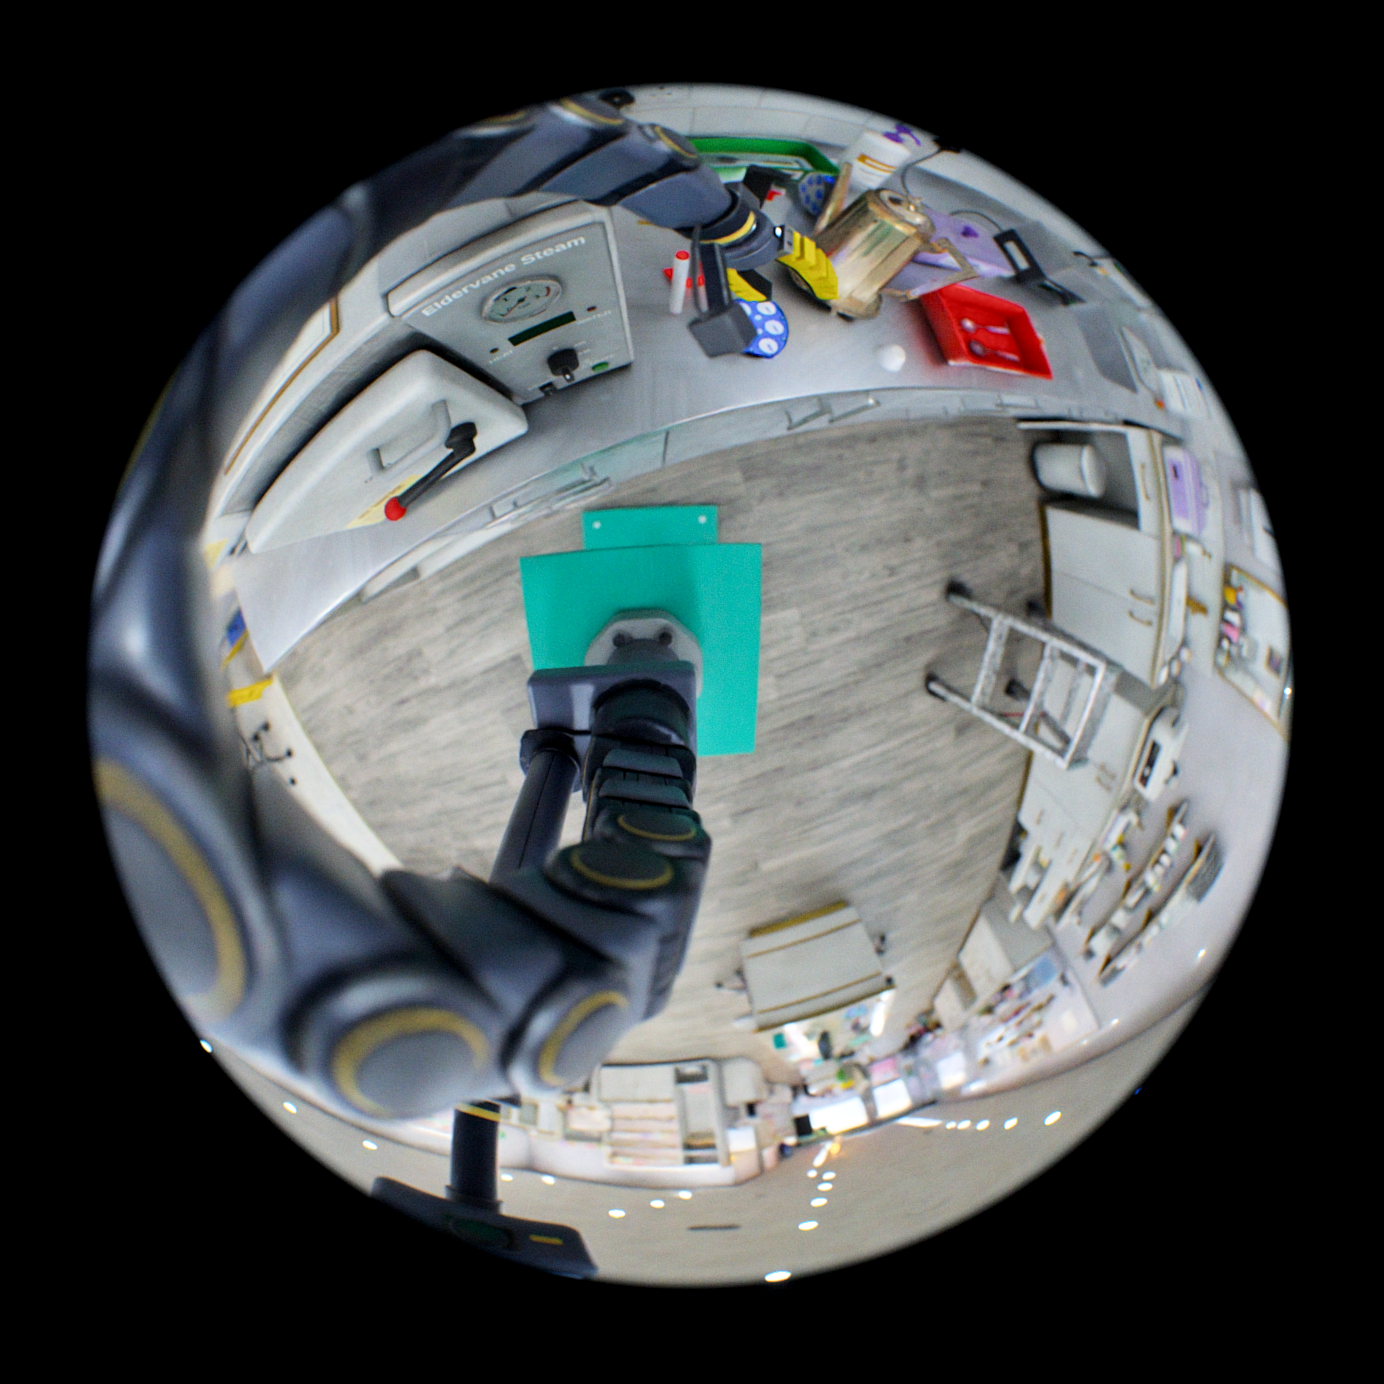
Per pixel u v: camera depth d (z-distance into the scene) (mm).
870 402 495
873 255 209
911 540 1388
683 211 85
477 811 1776
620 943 100
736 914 2229
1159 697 857
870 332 376
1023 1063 1688
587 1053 72
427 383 173
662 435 604
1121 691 1053
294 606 465
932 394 595
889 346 366
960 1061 3528
